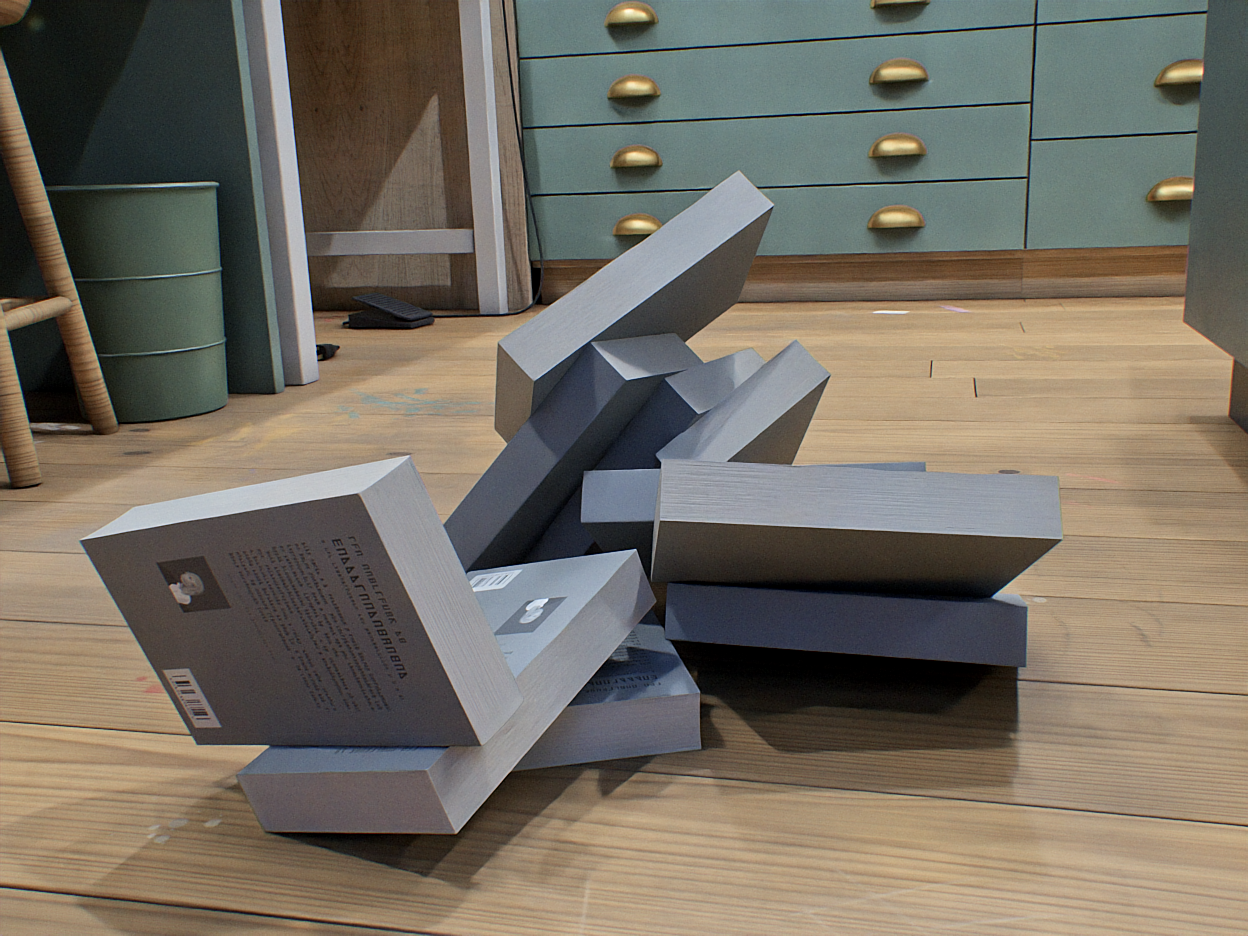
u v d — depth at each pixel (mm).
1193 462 1093
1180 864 486
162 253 1418
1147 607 755
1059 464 1104
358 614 467
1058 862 489
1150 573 815
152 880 502
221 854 518
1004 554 574
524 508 699
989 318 2089
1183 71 2113
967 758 575
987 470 1093
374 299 2286
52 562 931
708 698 649
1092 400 1377
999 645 600
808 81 2283
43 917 481
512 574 638
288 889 491
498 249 2394
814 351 1807
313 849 519
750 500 552
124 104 1570
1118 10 2135
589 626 567
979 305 2271
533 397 659
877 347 1821
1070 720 610
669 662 623
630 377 656
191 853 520
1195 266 1244
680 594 642
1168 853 494
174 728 640
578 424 666
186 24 1524
